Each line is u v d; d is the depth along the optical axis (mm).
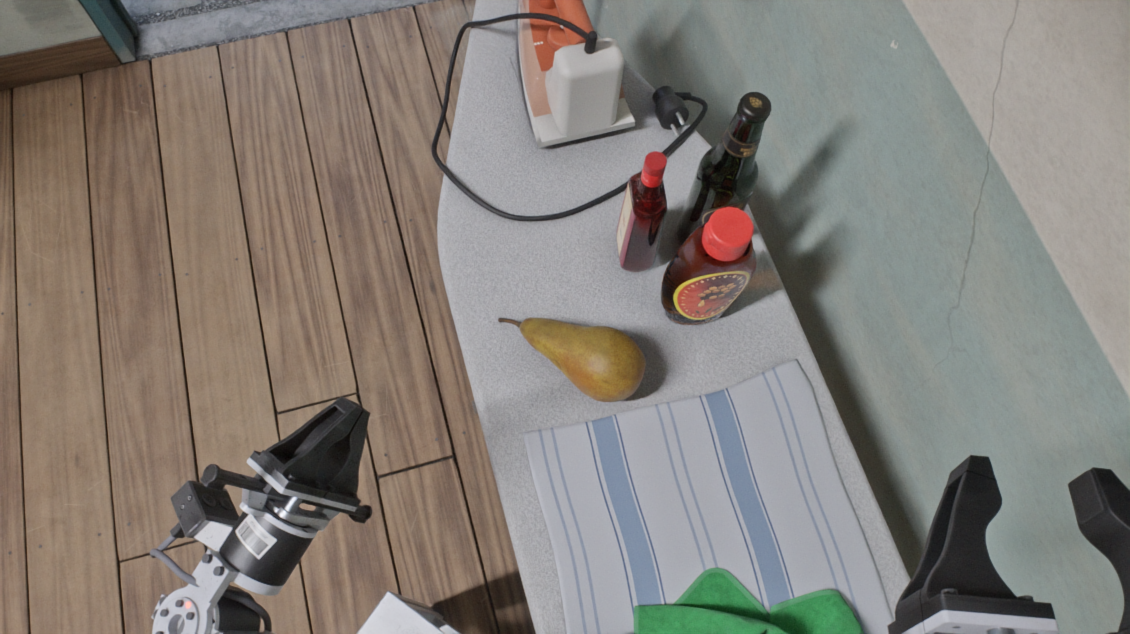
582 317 829
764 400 800
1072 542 626
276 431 1657
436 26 2094
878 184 770
